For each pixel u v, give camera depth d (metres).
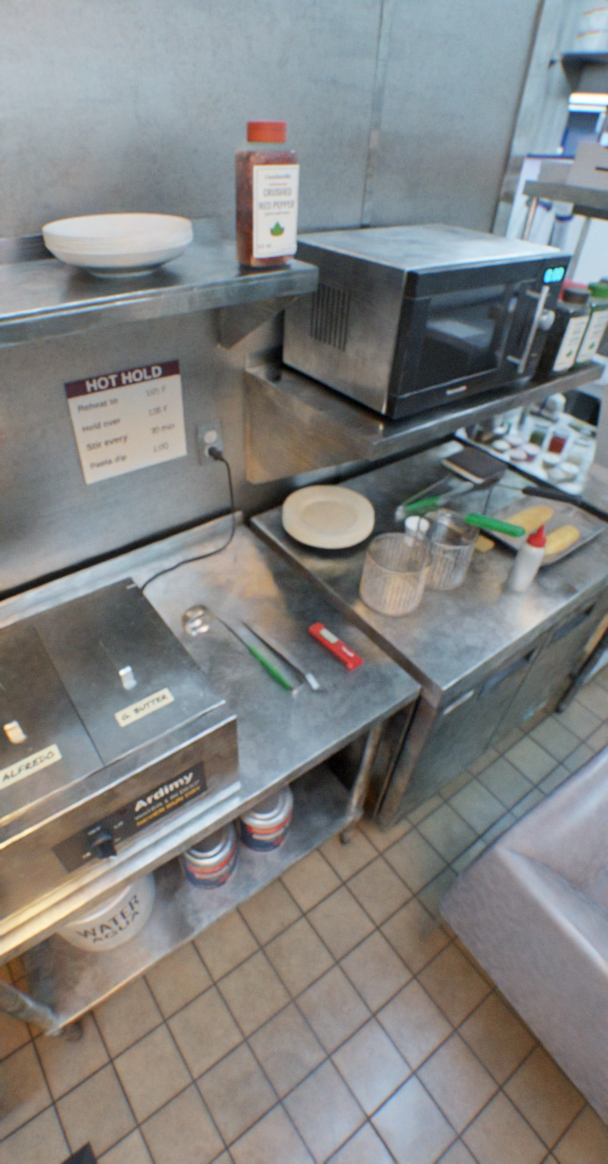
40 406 1.065
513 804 1.857
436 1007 1.416
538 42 1.203
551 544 1.471
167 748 0.752
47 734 0.756
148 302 0.762
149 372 1.157
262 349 1.290
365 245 1.053
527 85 1.260
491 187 1.406
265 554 1.460
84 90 0.807
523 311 1.115
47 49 0.751
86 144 0.852
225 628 1.255
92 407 1.128
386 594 1.338
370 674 1.164
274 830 1.394
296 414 1.197
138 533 1.400
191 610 1.194
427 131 1.197
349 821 1.561
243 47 0.894
